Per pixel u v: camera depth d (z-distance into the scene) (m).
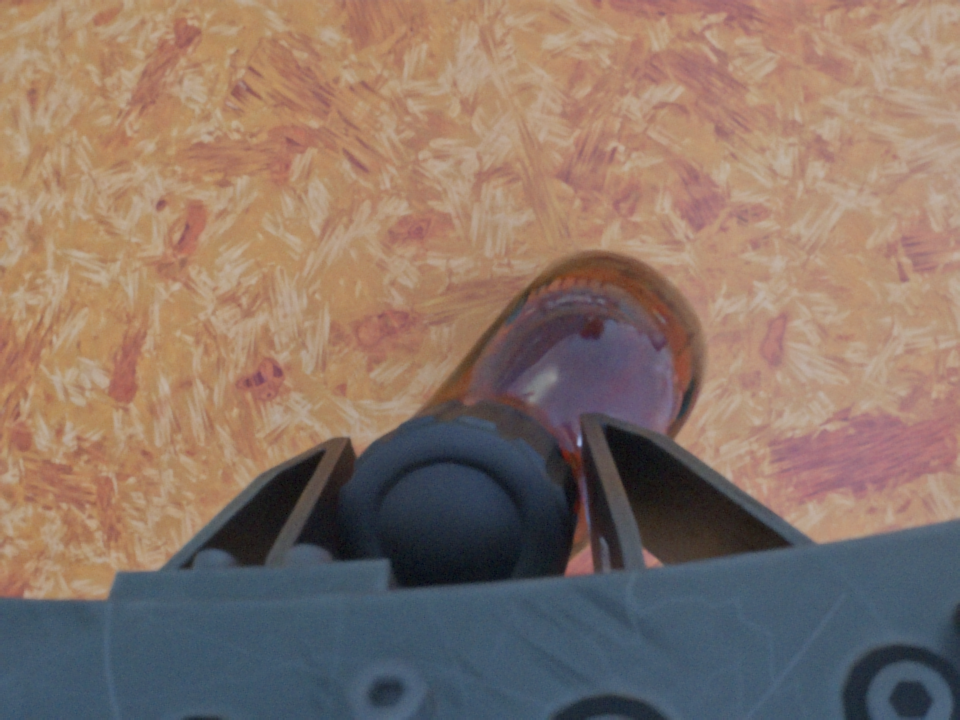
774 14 0.280
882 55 0.273
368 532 0.099
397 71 0.309
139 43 0.329
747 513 0.092
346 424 0.323
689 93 0.289
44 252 0.346
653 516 0.111
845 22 0.275
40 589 0.362
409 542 0.097
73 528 0.354
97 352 0.344
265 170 0.322
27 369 0.353
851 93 0.277
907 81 0.272
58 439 0.352
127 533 0.348
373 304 0.317
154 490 0.343
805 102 0.281
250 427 0.331
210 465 0.336
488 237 0.307
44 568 0.360
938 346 0.278
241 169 0.324
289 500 0.110
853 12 0.274
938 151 0.272
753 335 0.292
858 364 0.285
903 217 0.277
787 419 0.291
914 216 0.276
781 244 0.287
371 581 0.054
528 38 0.299
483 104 0.304
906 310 0.280
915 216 0.276
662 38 0.289
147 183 0.333
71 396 0.348
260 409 0.330
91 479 0.349
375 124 0.312
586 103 0.297
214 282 0.330
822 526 0.291
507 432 0.098
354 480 0.099
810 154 0.282
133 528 0.347
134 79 0.331
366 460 0.099
